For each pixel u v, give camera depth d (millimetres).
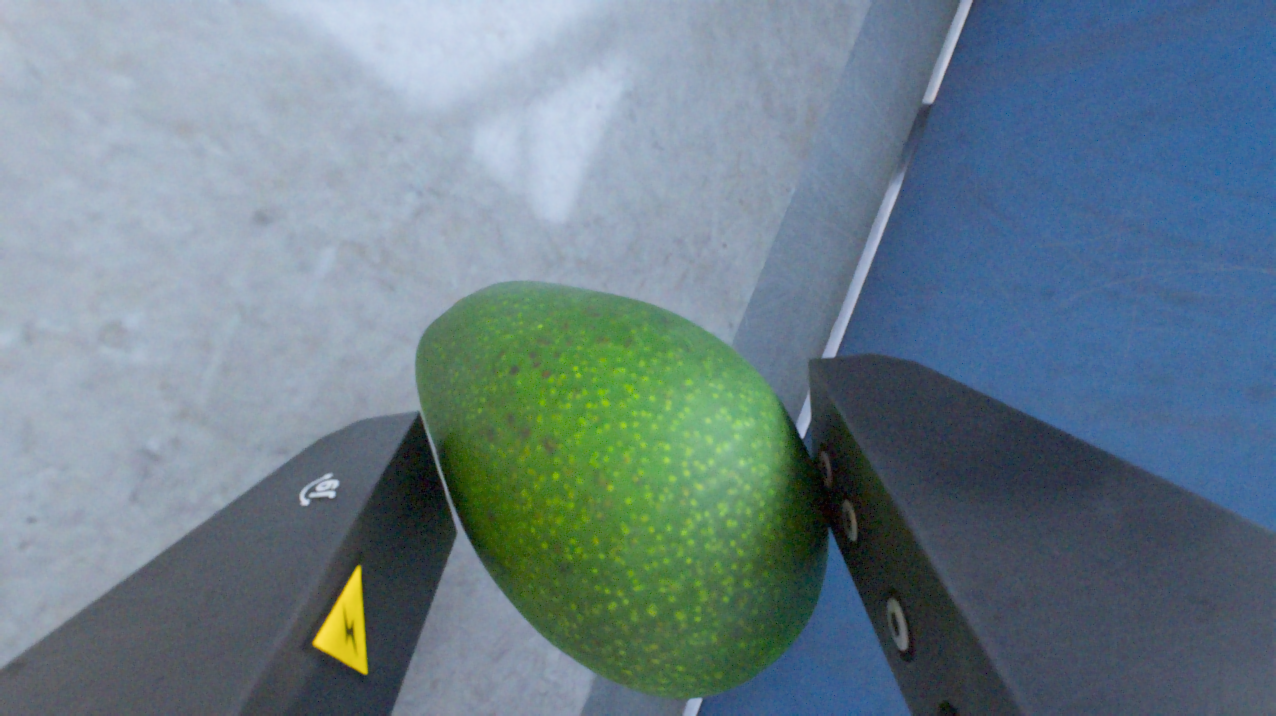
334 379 171
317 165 163
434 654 195
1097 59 234
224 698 60
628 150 210
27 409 139
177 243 149
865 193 278
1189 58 210
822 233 267
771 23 236
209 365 155
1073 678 50
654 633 88
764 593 90
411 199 176
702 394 94
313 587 73
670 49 214
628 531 86
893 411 89
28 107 133
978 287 233
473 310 119
